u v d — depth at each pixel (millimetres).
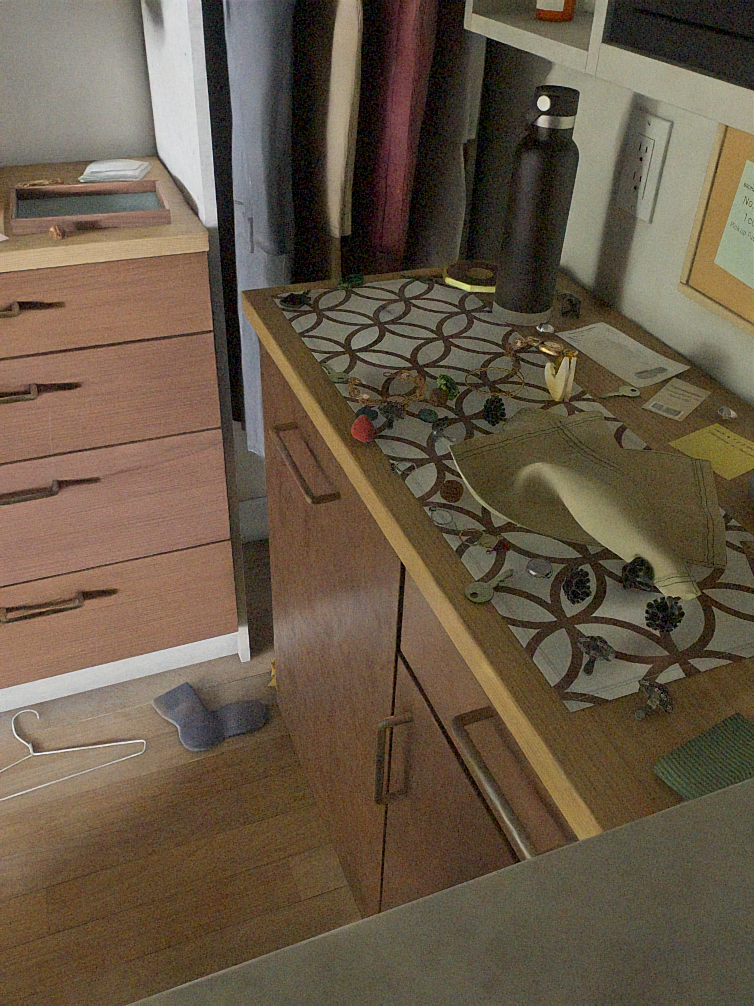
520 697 616
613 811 544
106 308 1298
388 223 1253
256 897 1437
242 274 1340
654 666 641
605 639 662
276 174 1128
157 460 1476
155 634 1691
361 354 1024
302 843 1517
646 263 1083
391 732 986
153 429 1440
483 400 947
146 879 1455
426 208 1344
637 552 706
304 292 1153
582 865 163
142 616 1654
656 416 934
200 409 1451
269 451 1285
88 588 1572
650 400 959
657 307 1079
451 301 1154
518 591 702
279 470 1248
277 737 1697
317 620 1209
